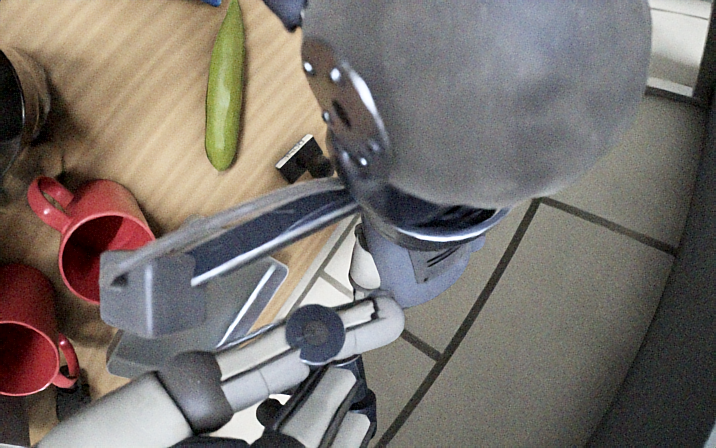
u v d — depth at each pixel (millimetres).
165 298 78
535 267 348
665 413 113
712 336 103
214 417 69
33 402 270
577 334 293
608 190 338
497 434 287
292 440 68
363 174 79
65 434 51
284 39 351
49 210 189
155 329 74
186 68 294
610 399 247
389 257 162
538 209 376
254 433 422
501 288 358
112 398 61
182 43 281
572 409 262
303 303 488
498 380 314
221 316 428
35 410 273
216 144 311
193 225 73
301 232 98
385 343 97
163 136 304
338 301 460
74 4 200
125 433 55
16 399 203
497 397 306
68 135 240
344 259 489
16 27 174
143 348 359
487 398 310
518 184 52
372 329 93
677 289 207
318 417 79
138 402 61
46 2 183
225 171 366
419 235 105
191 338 405
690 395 97
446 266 178
